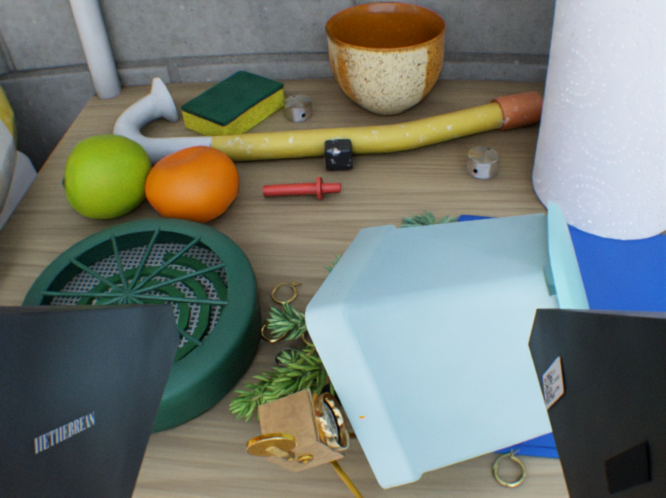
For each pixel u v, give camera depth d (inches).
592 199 16.63
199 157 17.89
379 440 10.69
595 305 15.50
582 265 16.54
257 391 13.28
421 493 12.37
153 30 24.12
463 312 9.59
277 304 16.39
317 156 20.73
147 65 25.49
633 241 17.05
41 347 3.05
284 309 14.80
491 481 12.42
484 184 19.35
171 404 13.15
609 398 3.65
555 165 17.19
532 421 10.07
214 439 13.61
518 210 18.39
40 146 28.80
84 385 3.58
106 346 3.96
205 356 13.58
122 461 4.16
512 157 20.28
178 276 16.57
